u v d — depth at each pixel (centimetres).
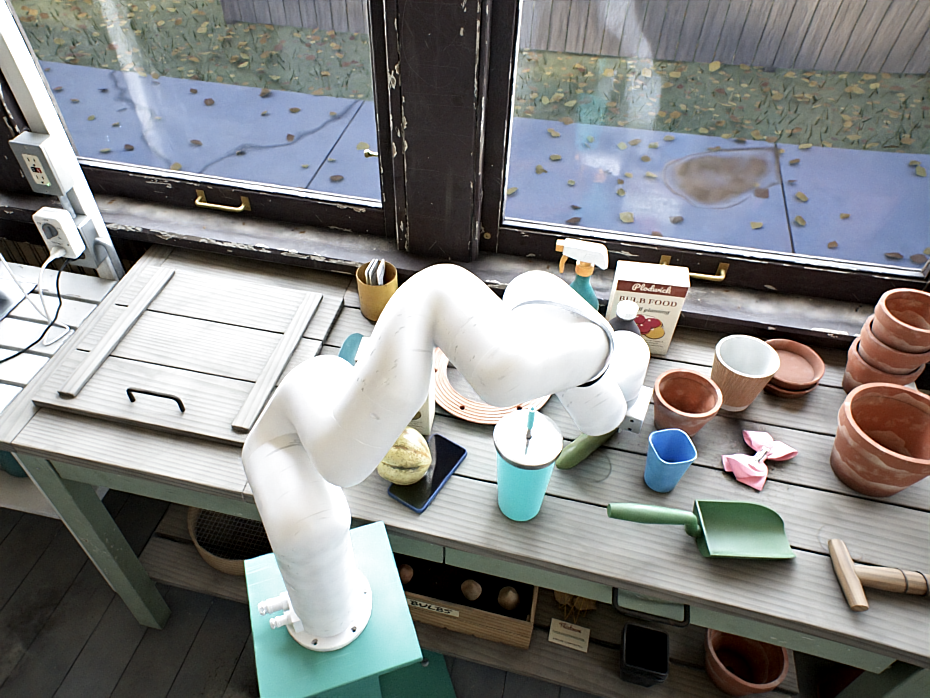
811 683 176.8
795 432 124.4
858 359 123.8
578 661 160.8
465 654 162.1
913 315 122.0
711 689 156.7
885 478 109.6
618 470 119.1
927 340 114.4
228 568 174.3
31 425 127.7
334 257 151.8
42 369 137.4
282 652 96.7
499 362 67.4
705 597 103.5
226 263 160.2
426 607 160.4
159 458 122.1
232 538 183.6
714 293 141.7
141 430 126.5
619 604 117.2
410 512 113.7
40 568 200.3
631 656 157.7
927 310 120.3
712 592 104.0
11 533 208.3
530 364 67.7
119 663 181.6
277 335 140.6
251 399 127.2
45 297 161.5
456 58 119.6
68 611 191.4
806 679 177.4
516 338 68.5
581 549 108.9
